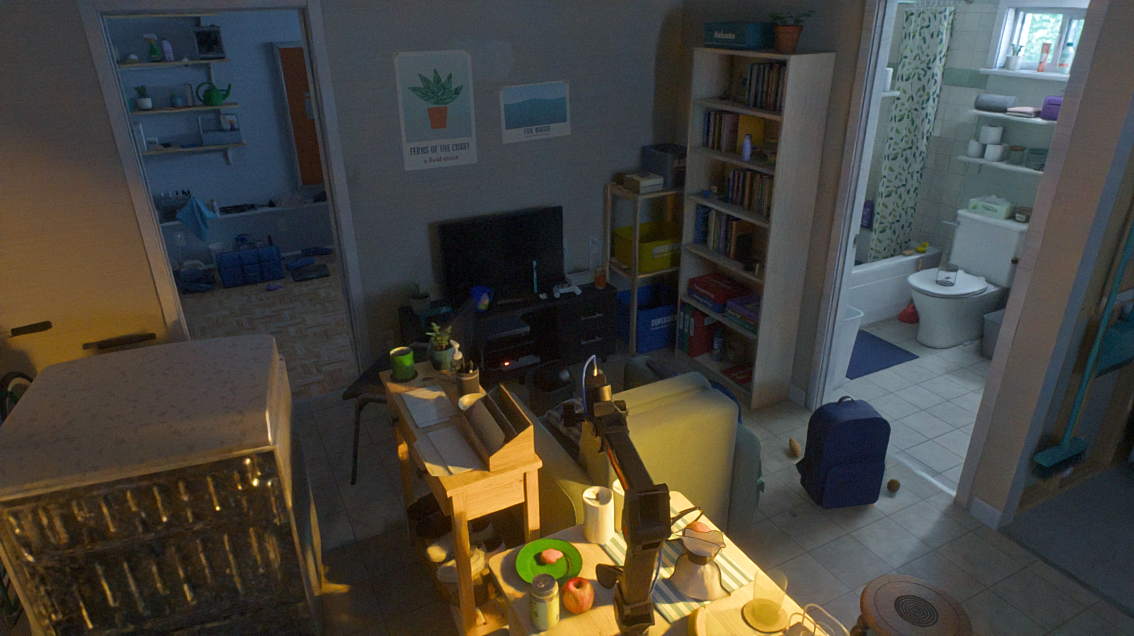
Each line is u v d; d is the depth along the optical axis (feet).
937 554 9.232
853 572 8.972
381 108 11.502
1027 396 8.883
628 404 7.690
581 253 14.326
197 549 6.917
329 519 10.047
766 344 12.004
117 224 10.402
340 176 11.562
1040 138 13.518
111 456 6.337
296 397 13.134
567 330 13.246
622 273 14.102
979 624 8.209
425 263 12.855
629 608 4.921
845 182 10.688
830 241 11.190
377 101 11.434
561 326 13.149
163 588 7.000
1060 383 9.520
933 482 10.566
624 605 4.906
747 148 11.363
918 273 14.474
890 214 15.179
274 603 7.512
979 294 13.824
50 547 6.441
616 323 15.033
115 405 6.850
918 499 10.229
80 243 10.277
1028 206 13.976
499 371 13.317
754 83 11.147
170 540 6.788
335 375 13.874
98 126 9.858
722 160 11.792
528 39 12.193
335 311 16.704
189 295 17.760
